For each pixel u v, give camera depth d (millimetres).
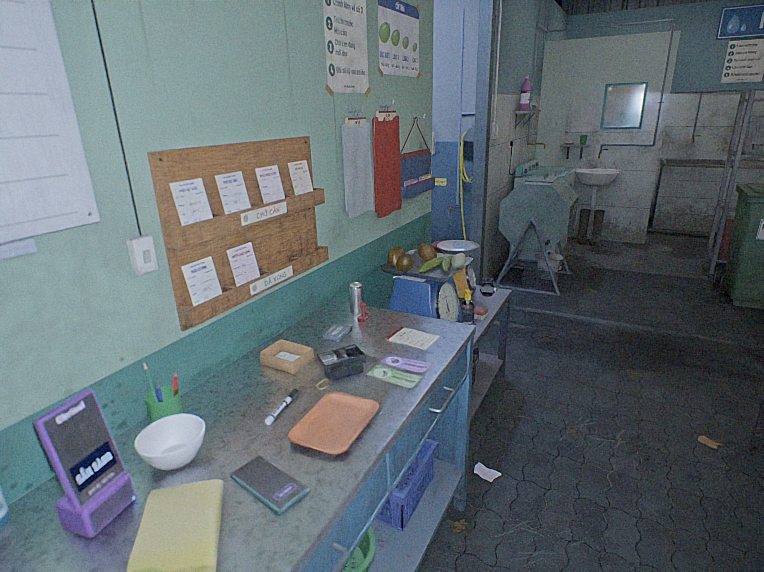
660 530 1784
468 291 2189
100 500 857
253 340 1524
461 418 1741
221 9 1234
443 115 4497
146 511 859
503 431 2348
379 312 1767
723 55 5680
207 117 1243
